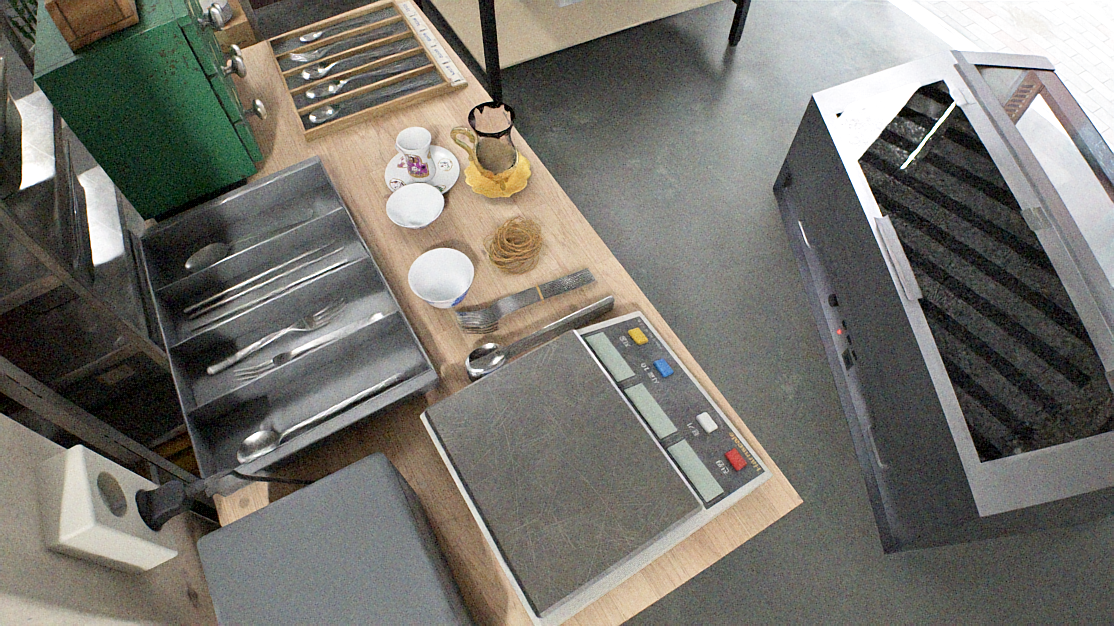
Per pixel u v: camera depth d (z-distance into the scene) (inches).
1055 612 52.59
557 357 25.03
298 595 18.35
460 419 23.61
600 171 81.94
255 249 31.37
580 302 31.47
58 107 25.80
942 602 53.70
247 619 17.91
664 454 22.94
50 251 26.85
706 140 85.17
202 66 28.66
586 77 92.21
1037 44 101.15
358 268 31.11
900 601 53.91
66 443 41.22
